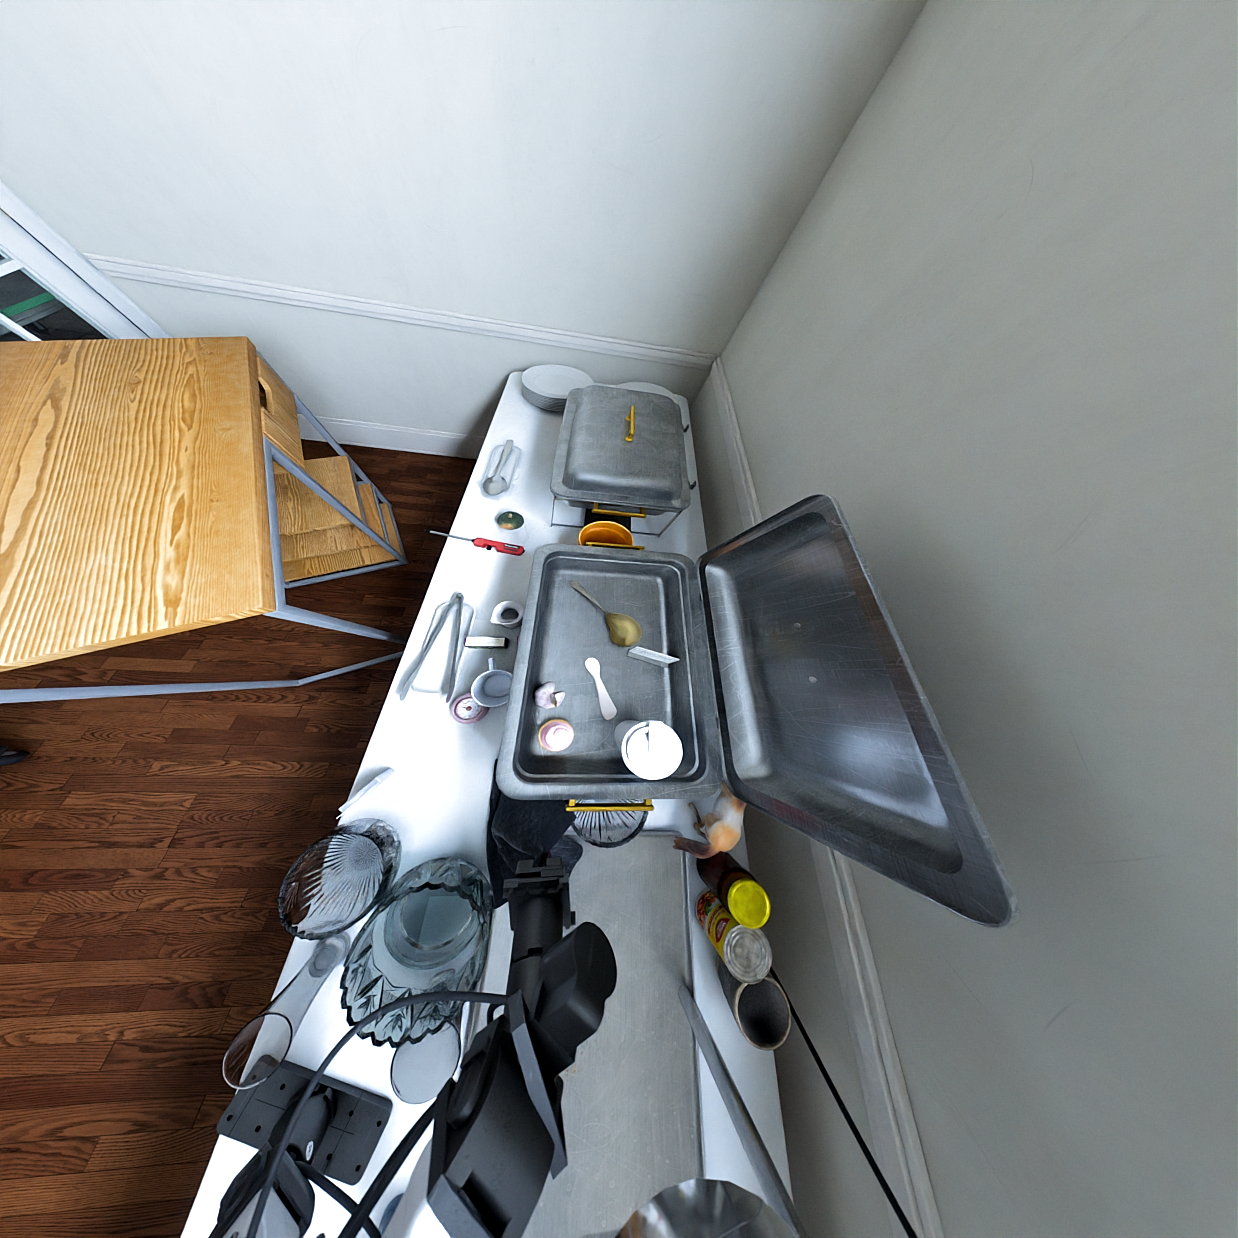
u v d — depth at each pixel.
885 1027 0.421
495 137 0.802
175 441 0.677
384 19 0.662
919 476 0.495
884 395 0.574
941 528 0.456
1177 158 0.312
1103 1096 0.274
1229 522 0.260
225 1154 0.410
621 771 0.550
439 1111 0.261
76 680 1.189
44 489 0.586
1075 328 0.360
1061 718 0.327
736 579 0.699
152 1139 0.766
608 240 0.981
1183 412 0.288
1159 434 0.298
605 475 0.765
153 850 1.000
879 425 0.574
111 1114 0.774
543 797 0.482
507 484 1.034
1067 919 0.305
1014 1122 0.316
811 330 0.792
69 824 1.004
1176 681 0.271
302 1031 0.464
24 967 0.862
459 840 0.590
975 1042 0.349
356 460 1.888
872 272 0.641
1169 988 0.254
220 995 0.881
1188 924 0.251
